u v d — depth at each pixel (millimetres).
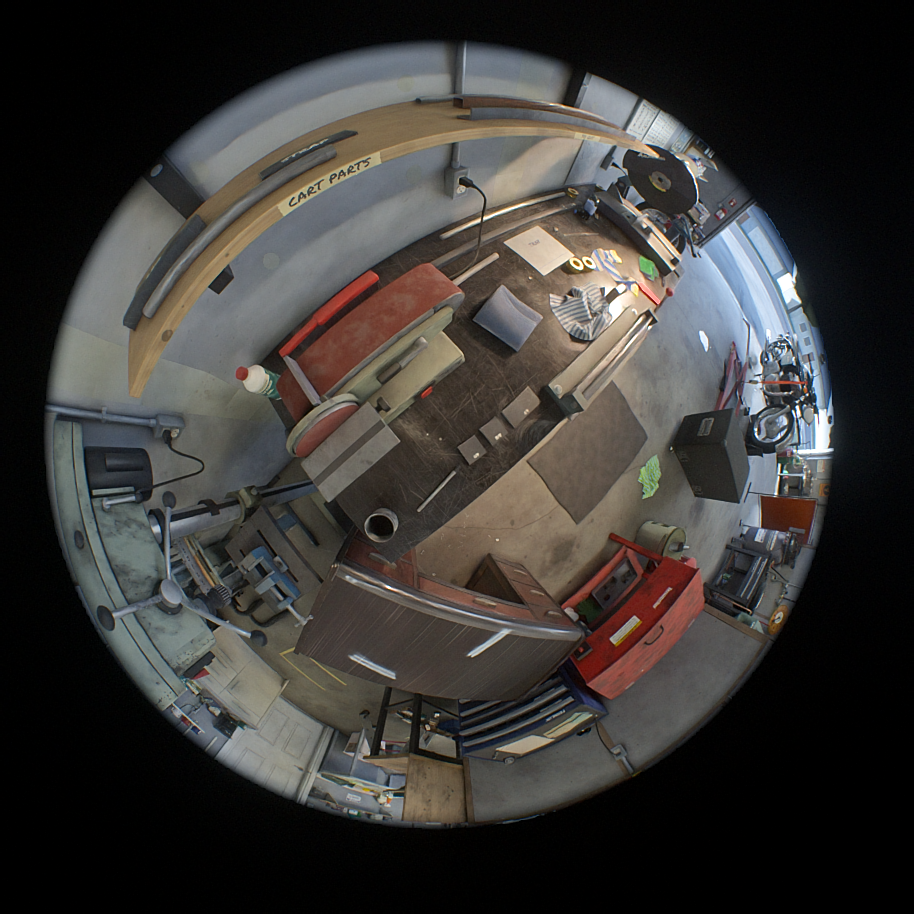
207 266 118
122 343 170
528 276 654
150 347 115
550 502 1509
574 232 669
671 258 595
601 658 680
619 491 1509
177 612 181
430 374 552
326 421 416
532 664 704
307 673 1416
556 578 1479
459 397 635
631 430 1524
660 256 594
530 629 698
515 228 648
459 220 668
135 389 118
